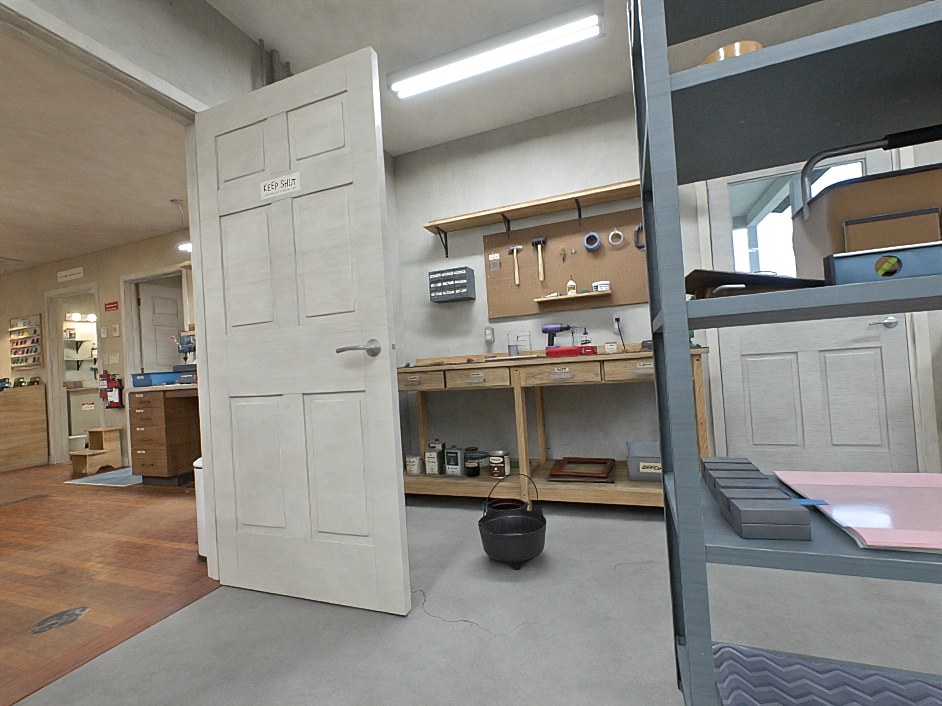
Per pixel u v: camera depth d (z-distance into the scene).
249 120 1.707
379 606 1.502
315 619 1.499
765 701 0.856
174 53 1.763
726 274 0.760
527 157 3.037
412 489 2.657
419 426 3.229
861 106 0.785
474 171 3.181
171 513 2.838
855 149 0.829
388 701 1.106
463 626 1.403
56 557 2.213
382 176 1.519
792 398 2.488
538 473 2.604
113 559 2.139
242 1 1.935
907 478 0.890
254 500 1.714
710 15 1.016
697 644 0.689
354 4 1.989
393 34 2.182
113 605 1.686
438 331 3.295
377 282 1.497
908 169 0.718
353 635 1.393
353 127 1.529
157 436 3.533
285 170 1.643
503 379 2.415
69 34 1.411
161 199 3.580
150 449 3.565
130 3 1.613
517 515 1.988
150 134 2.644
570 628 1.356
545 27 2.138
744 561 0.669
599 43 2.339
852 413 2.388
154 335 4.855
